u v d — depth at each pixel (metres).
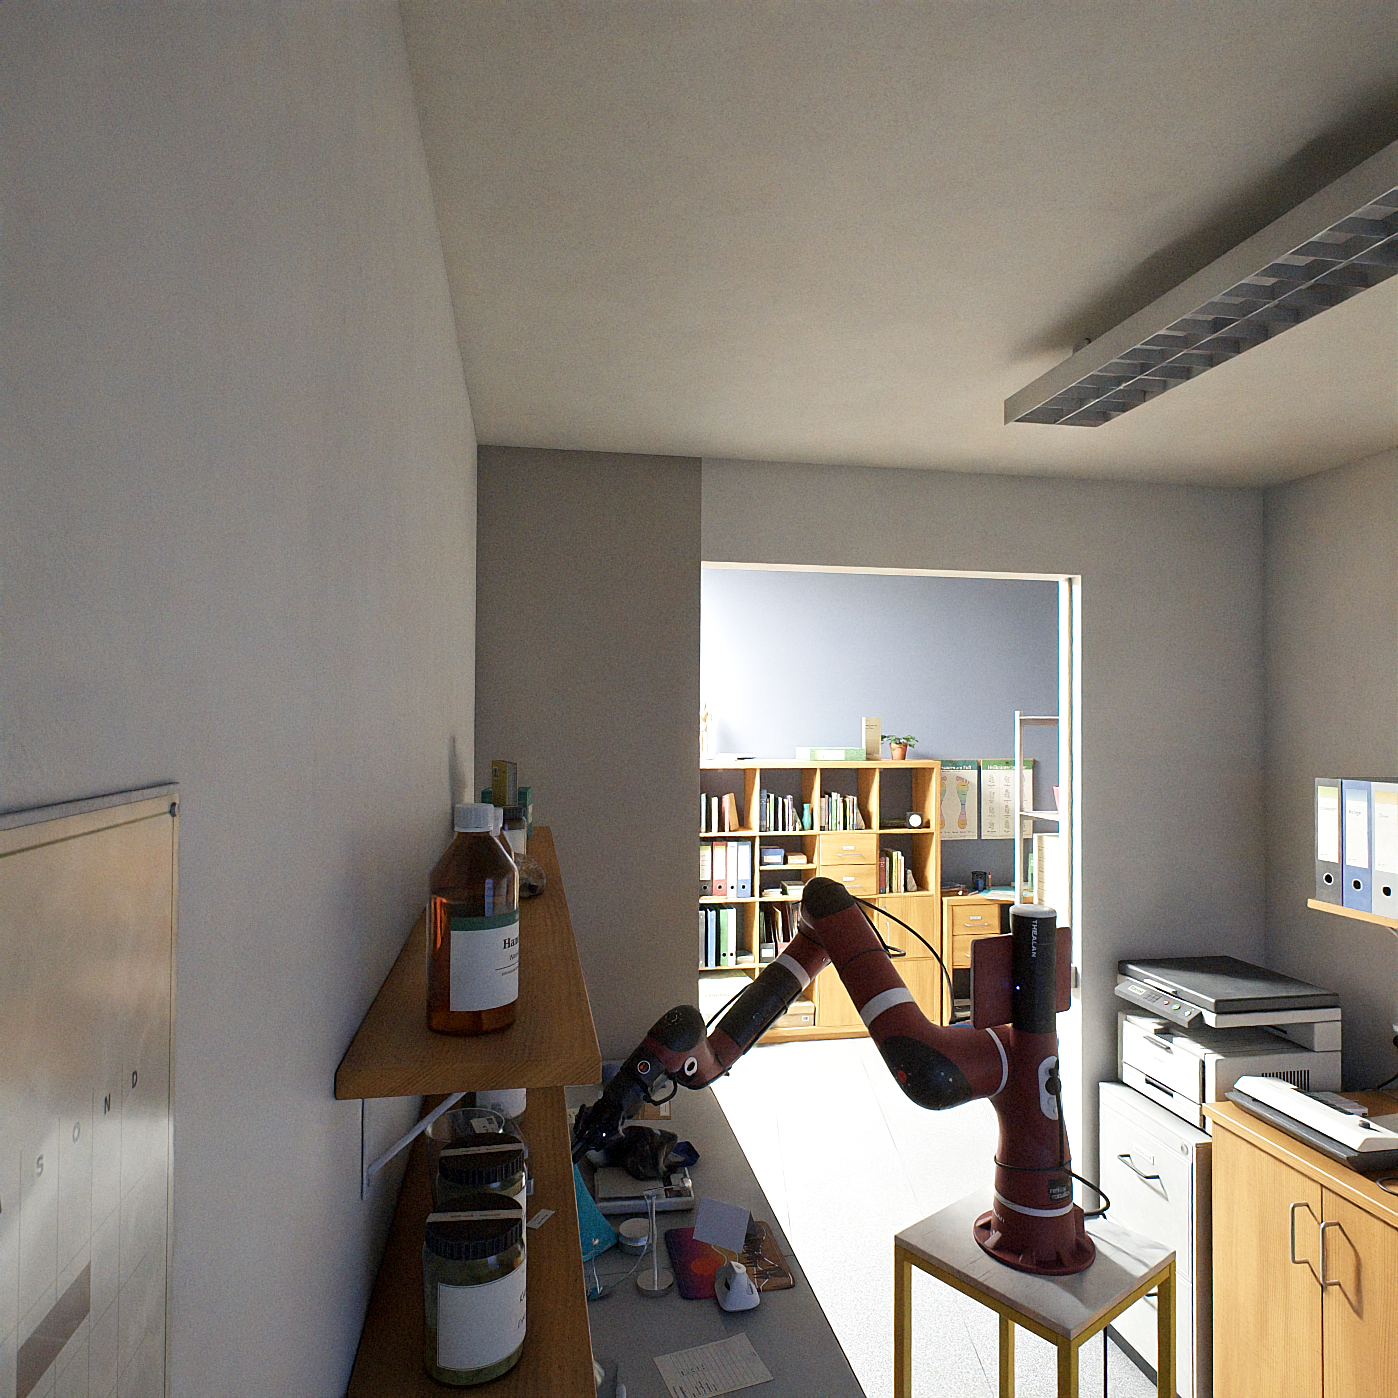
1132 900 2.928
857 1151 4.010
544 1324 0.843
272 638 0.522
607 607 2.644
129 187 0.331
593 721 2.632
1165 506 2.971
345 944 0.743
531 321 1.782
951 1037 1.697
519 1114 1.251
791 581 5.754
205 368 0.410
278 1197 0.545
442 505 1.551
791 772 5.735
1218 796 2.990
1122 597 2.939
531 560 2.608
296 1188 0.588
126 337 0.329
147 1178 0.343
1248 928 3.002
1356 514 2.693
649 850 2.655
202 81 0.403
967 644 5.959
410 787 1.153
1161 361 1.637
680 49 1.056
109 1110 0.311
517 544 2.602
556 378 2.080
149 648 0.352
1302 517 2.881
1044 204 1.369
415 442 1.173
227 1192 0.451
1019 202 1.364
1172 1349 1.676
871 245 1.490
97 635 0.309
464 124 1.192
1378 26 1.016
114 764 0.323
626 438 2.523
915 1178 3.777
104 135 0.311
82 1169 0.292
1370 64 1.074
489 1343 0.766
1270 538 3.004
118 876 0.316
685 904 2.672
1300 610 2.885
